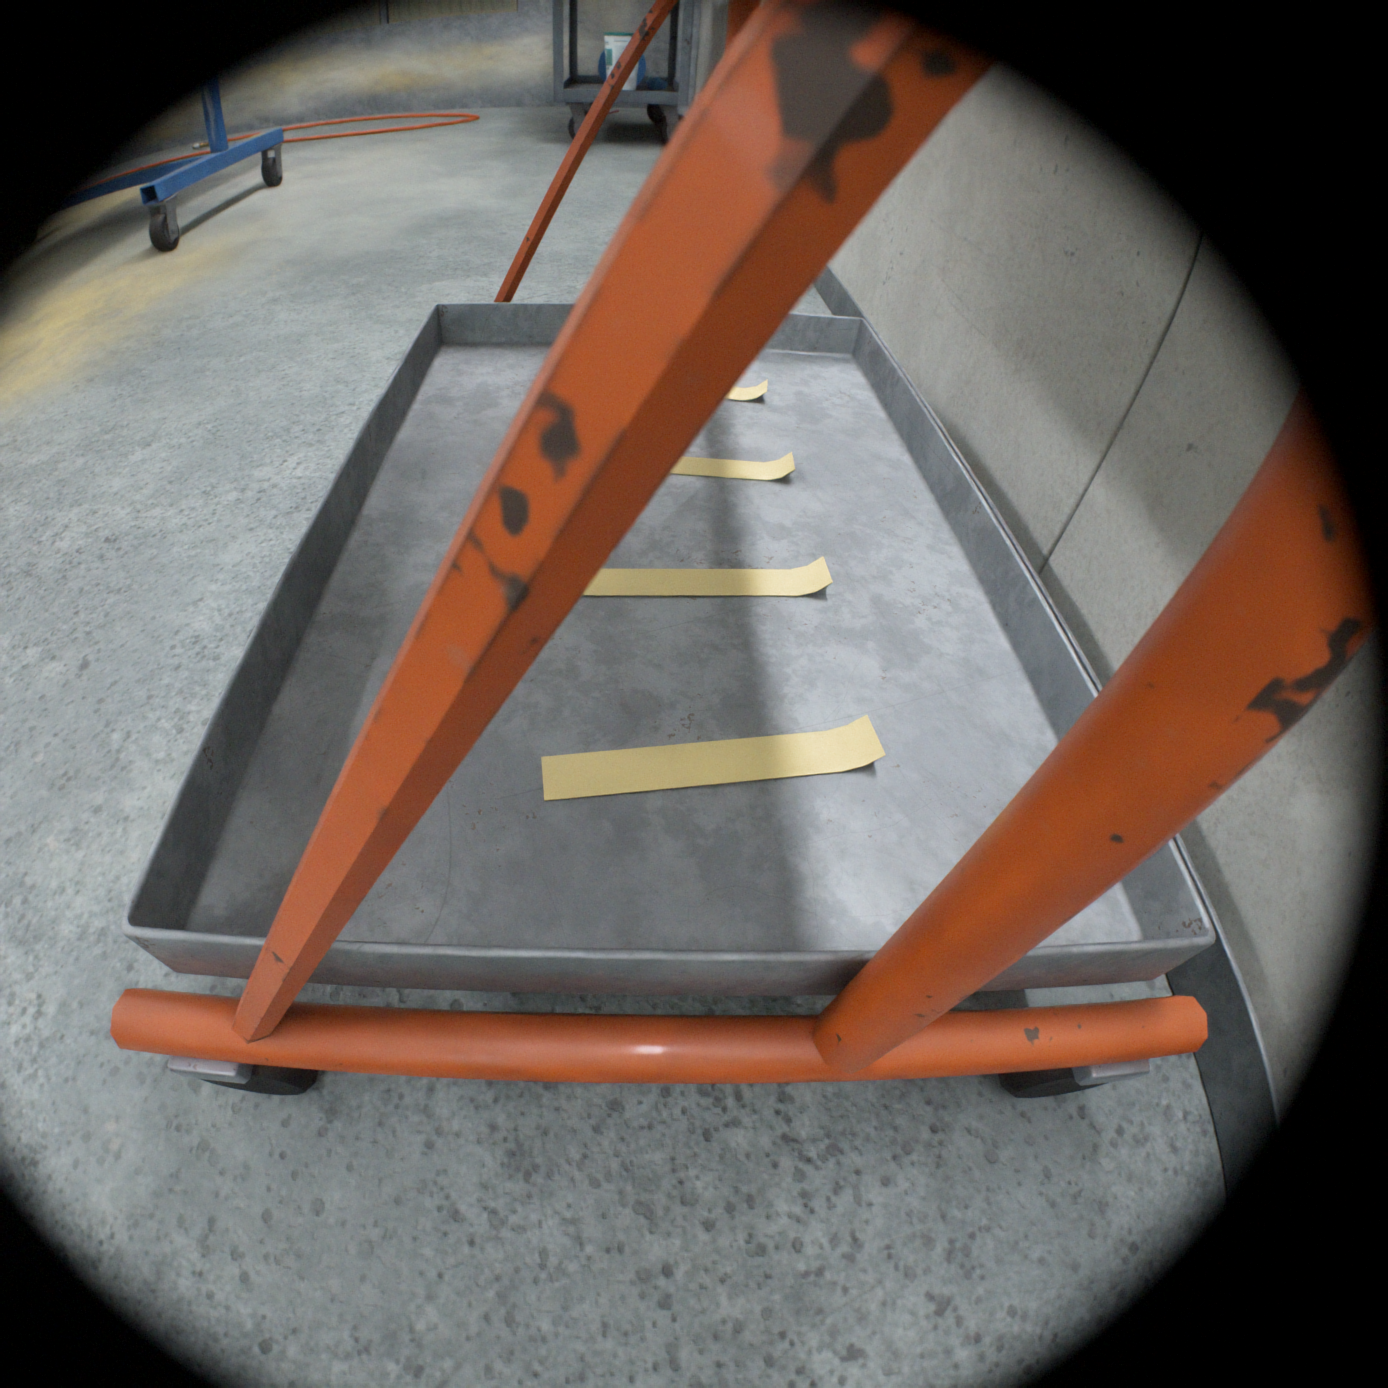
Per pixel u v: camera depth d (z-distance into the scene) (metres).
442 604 0.073
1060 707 0.318
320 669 0.339
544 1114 0.305
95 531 0.587
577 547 0.065
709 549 0.410
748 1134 0.301
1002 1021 0.243
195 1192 0.273
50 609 0.517
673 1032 0.240
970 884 0.136
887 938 0.257
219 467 0.655
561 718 0.323
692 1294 0.260
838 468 0.476
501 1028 0.239
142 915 0.223
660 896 0.266
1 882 0.363
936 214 0.623
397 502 0.435
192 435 0.700
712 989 0.238
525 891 0.266
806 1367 0.241
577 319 0.052
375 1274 0.260
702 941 0.255
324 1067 0.236
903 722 0.327
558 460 0.058
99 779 0.413
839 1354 0.244
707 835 0.284
